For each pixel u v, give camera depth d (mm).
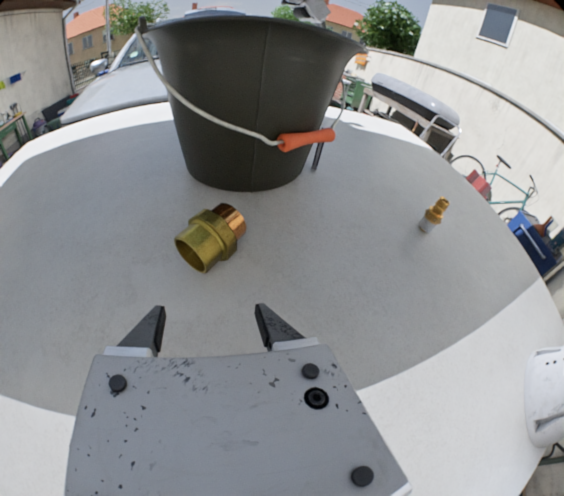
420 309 238
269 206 308
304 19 339
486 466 104
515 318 249
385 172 453
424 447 136
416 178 478
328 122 626
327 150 467
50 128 2180
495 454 111
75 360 141
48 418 95
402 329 218
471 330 226
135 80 759
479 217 445
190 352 177
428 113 1997
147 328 92
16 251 187
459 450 127
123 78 767
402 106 2373
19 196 258
